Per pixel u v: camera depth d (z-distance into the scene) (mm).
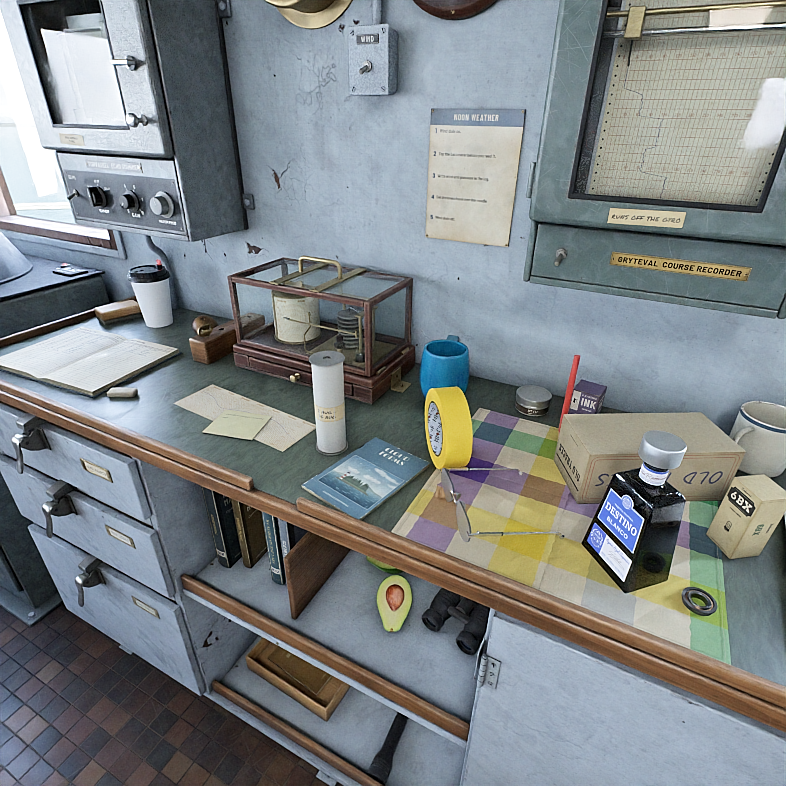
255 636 1352
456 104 809
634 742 571
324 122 928
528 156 793
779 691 444
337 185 972
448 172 860
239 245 1156
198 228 998
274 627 930
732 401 812
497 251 883
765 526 575
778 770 493
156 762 1189
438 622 941
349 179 955
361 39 789
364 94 827
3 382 925
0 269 1265
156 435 812
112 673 1376
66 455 952
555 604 521
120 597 1162
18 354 1046
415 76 819
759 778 508
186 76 894
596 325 860
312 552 973
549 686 597
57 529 1158
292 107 944
